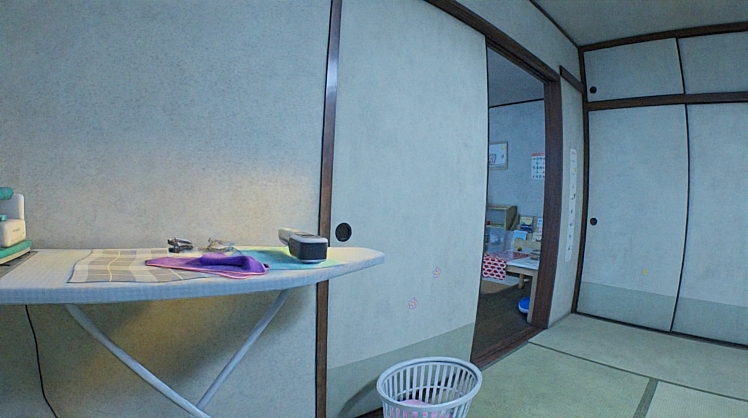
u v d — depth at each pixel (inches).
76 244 26.75
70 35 24.44
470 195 62.84
